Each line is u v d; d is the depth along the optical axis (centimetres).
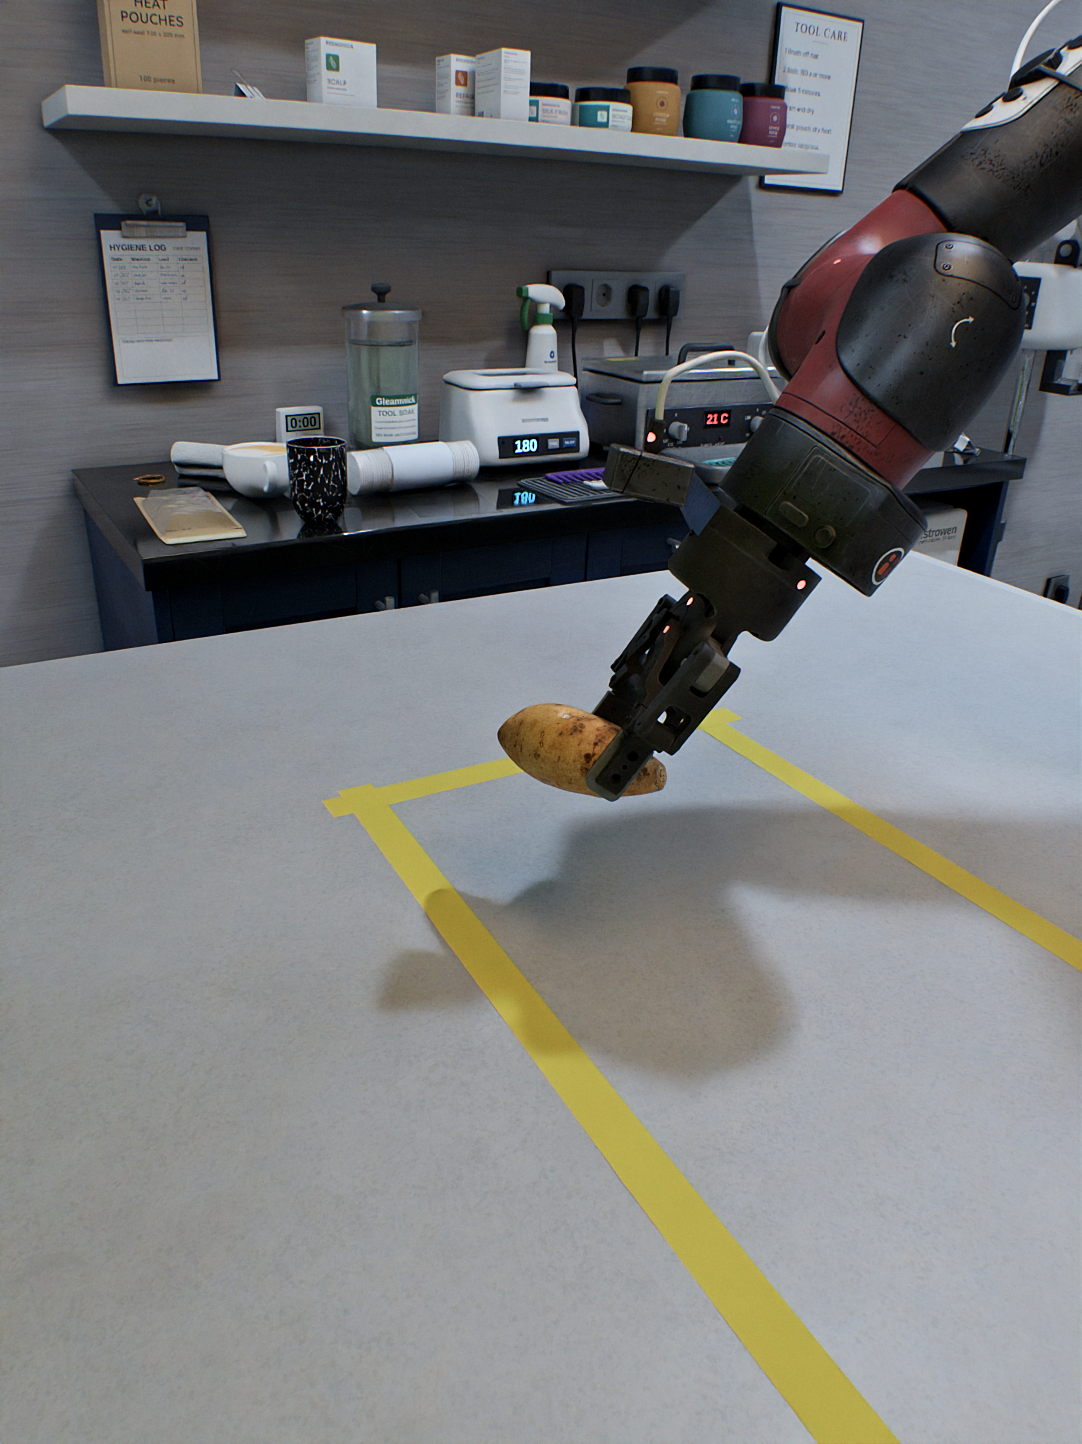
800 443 52.7
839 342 52.0
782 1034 55.8
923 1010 57.8
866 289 52.1
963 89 213.4
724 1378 38.4
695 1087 52.1
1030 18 215.4
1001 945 63.4
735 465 55.8
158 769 80.0
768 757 85.5
